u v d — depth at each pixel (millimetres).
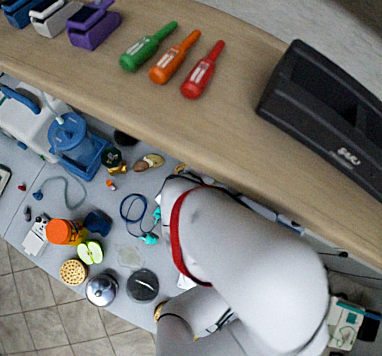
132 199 615
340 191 199
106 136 656
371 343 1174
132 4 234
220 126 195
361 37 199
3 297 1120
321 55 171
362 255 195
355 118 171
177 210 247
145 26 223
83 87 186
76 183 599
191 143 186
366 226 194
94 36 188
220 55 224
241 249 134
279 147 200
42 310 1161
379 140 193
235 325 162
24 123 423
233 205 198
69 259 536
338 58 245
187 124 191
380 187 176
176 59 188
